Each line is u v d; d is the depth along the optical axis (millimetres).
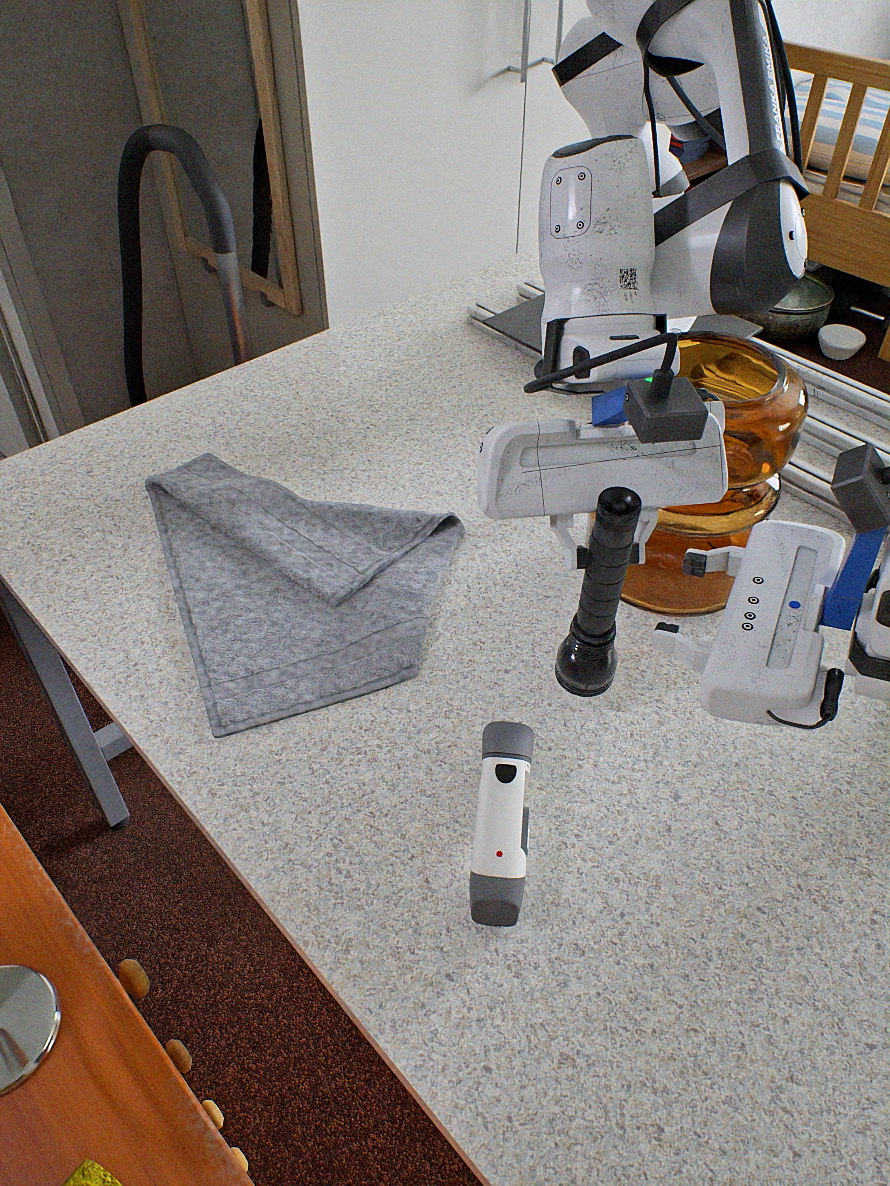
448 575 1002
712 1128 609
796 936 705
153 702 872
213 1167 547
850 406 1232
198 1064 1337
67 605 967
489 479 694
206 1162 549
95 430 1205
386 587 959
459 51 1556
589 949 698
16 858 695
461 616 956
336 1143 1264
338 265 1614
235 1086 1316
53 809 1649
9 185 1723
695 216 689
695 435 585
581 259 659
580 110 1146
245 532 1035
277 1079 1323
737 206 670
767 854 756
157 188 1907
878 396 1214
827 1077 632
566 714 862
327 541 1024
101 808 1558
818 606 665
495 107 1675
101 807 1556
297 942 702
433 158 1637
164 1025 1377
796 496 1105
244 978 1429
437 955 694
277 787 803
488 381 1295
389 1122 1283
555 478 705
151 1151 553
